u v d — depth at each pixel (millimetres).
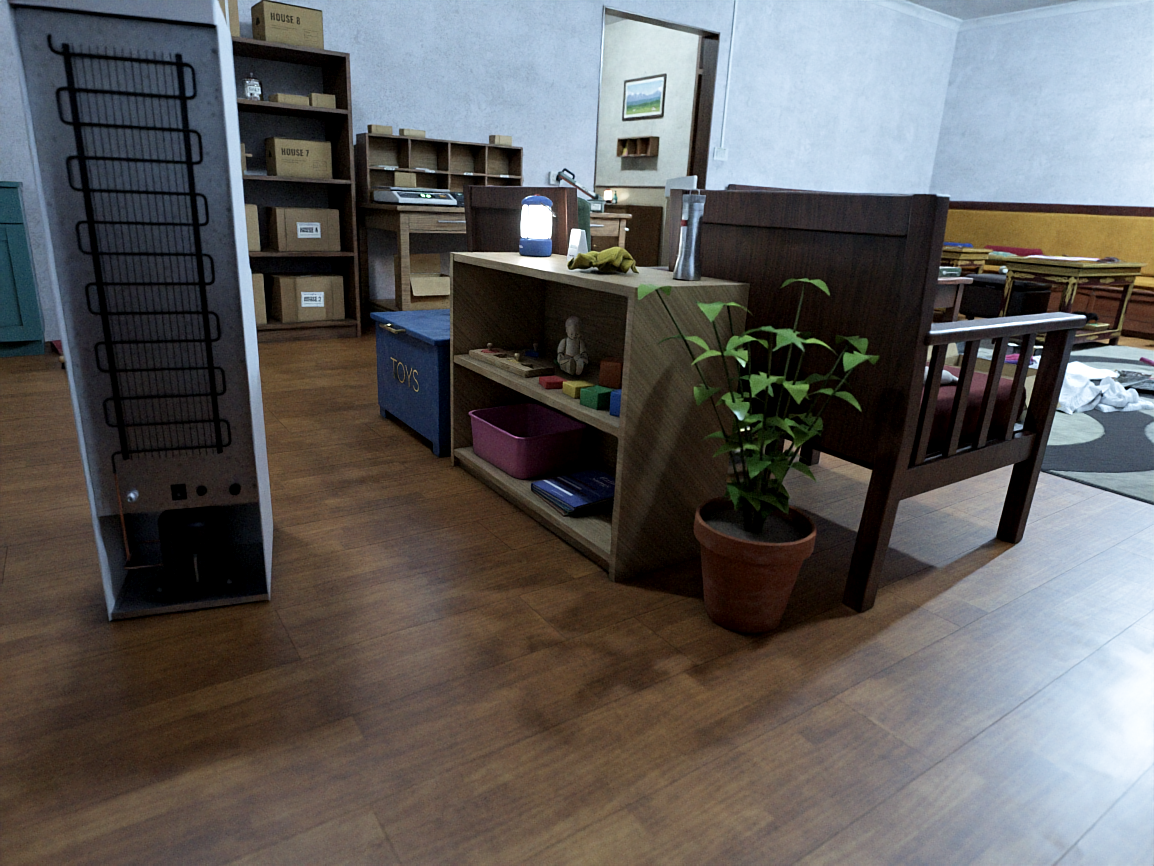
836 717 1226
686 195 1563
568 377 1965
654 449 1585
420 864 919
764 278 1682
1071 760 1149
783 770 1103
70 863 893
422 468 2260
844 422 1584
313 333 4124
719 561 1418
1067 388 3351
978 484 2350
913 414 1446
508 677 1290
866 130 6934
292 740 1116
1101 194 6469
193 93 1193
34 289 3357
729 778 1083
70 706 1163
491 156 4728
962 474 1666
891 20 6703
